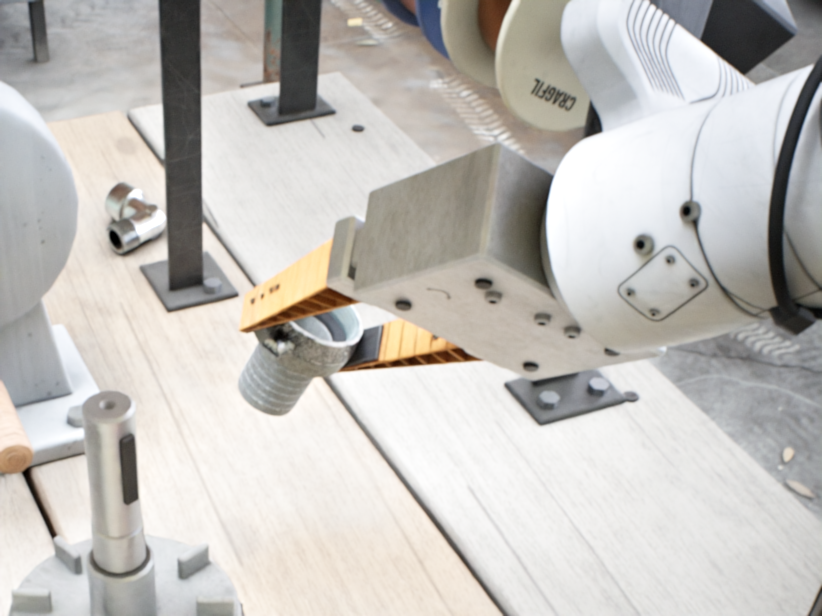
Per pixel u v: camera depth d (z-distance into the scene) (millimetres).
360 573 665
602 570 667
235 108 1037
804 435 1972
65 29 3024
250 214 920
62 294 847
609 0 419
